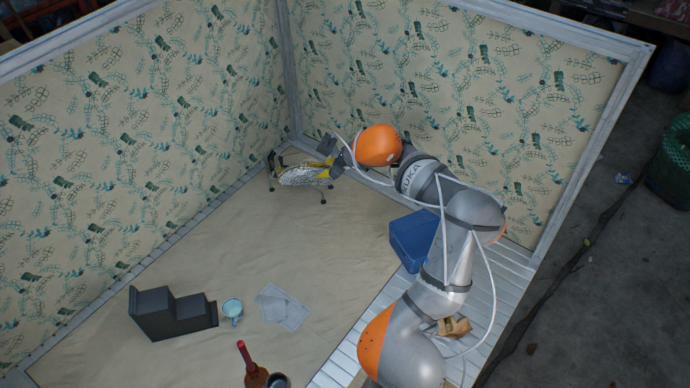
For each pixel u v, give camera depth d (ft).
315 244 6.398
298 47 6.557
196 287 5.989
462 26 4.818
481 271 6.104
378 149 4.598
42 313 5.343
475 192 3.898
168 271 6.146
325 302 5.836
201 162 6.355
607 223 9.918
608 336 8.317
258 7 5.937
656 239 9.643
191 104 5.754
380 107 6.319
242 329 5.617
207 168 6.505
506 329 8.420
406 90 5.841
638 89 12.836
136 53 4.845
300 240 6.443
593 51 4.190
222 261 6.237
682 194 9.750
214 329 5.621
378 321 4.069
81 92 4.555
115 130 5.050
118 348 5.481
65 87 4.407
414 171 4.298
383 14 5.322
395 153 4.673
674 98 12.571
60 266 5.256
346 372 5.318
